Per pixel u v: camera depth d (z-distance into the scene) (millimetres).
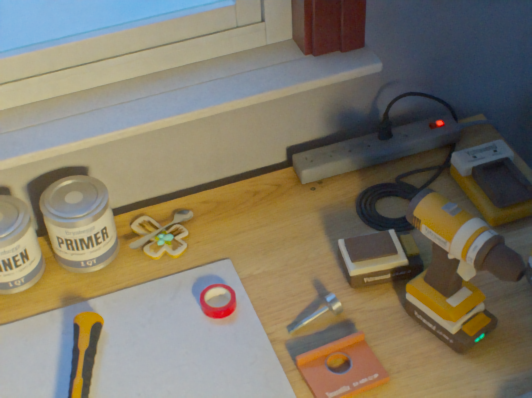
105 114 1516
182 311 1484
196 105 1524
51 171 1581
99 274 1551
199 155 1674
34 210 1623
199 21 1564
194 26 1567
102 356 1427
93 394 1379
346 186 1678
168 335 1451
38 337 1458
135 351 1432
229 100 1530
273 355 1417
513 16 1720
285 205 1649
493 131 1769
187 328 1459
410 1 1612
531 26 1753
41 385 1394
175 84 1566
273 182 1692
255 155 1722
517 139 1955
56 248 1533
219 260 1563
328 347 1396
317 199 1657
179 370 1404
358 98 1719
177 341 1442
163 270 1552
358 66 1582
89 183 1527
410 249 1505
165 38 1562
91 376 1376
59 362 1422
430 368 1393
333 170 1682
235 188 1685
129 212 1652
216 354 1422
